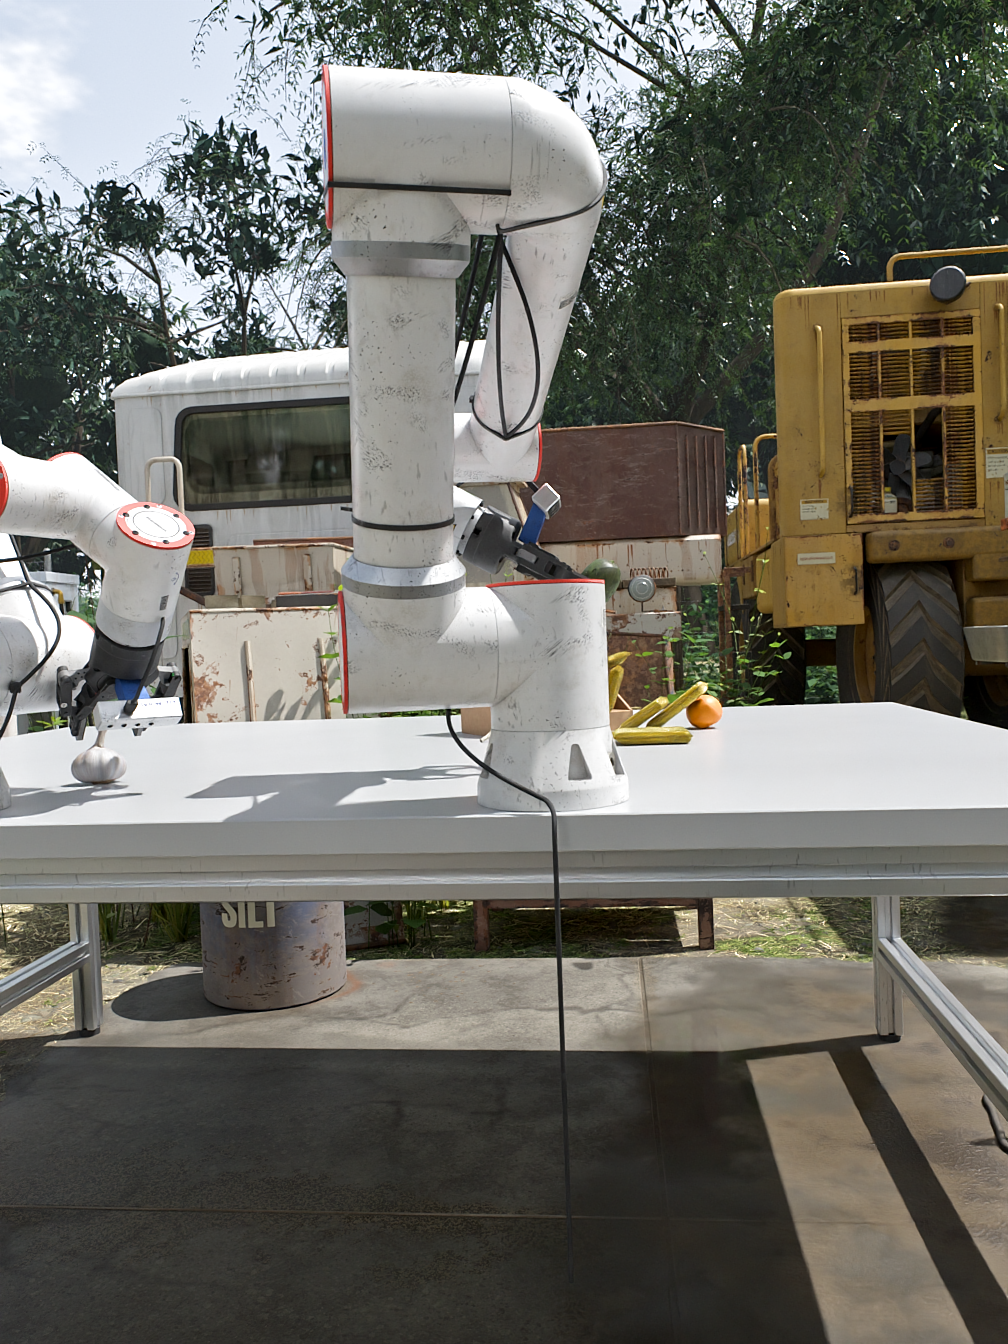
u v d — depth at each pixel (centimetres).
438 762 136.3
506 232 83.4
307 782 121.0
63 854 97.9
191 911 310.2
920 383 590.7
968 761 116.9
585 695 95.8
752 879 91.5
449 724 98.0
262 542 536.7
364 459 88.0
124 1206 159.8
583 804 93.9
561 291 93.8
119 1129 185.7
